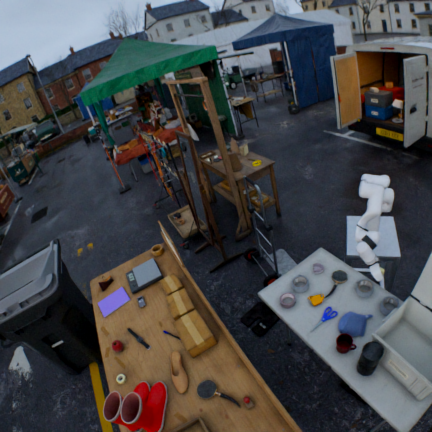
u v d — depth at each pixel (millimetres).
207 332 1352
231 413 1044
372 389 993
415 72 2473
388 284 1713
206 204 2615
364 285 1492
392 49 2883
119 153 5499
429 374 912
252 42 6969
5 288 1830
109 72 4927
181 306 1572
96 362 2311
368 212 1305
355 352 1183
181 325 1432
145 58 5224
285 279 1738
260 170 3050
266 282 2527
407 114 2686
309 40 6192
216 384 1187
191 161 2509
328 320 1394
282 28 5933
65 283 2157
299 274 1736
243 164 3253
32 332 1834
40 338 1894
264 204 3360
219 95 6220
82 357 2261
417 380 822
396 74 4481
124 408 953
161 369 1328
